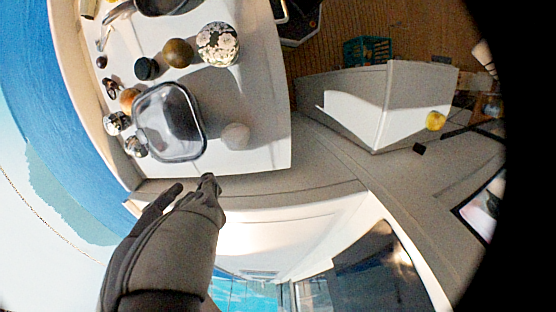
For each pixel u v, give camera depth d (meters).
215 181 0.098
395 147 0.246
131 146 0.337
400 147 0.238
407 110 0.177
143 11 0.167
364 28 0.503
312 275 0.545
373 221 0.176
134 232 0.058
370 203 0.197
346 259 0.238
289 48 0.740
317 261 0.460
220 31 0.151
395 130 0.221
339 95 0.434
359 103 0.323
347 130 0.430
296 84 0.933
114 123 0.307
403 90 0.159
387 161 0.241
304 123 0.756
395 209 0.130
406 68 0.128
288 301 0.927
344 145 0.410
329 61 0.782
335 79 0.427
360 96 0.308
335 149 0.411
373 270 0.121
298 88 0.915
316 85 0.619
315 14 0.475
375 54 0.582
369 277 0.123
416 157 0.177
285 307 1.031
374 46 0.531
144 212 0.083
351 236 0.250
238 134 0.275
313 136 0.562
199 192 0.066
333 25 0.600
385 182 0.194
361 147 0.356
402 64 0.129
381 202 0.163
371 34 0.503
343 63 0.747
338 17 0.544
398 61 0.132
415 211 0.093
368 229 0.187
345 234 0.284
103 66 0.270
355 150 0.357
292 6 0.487
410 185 0.139
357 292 0.134
